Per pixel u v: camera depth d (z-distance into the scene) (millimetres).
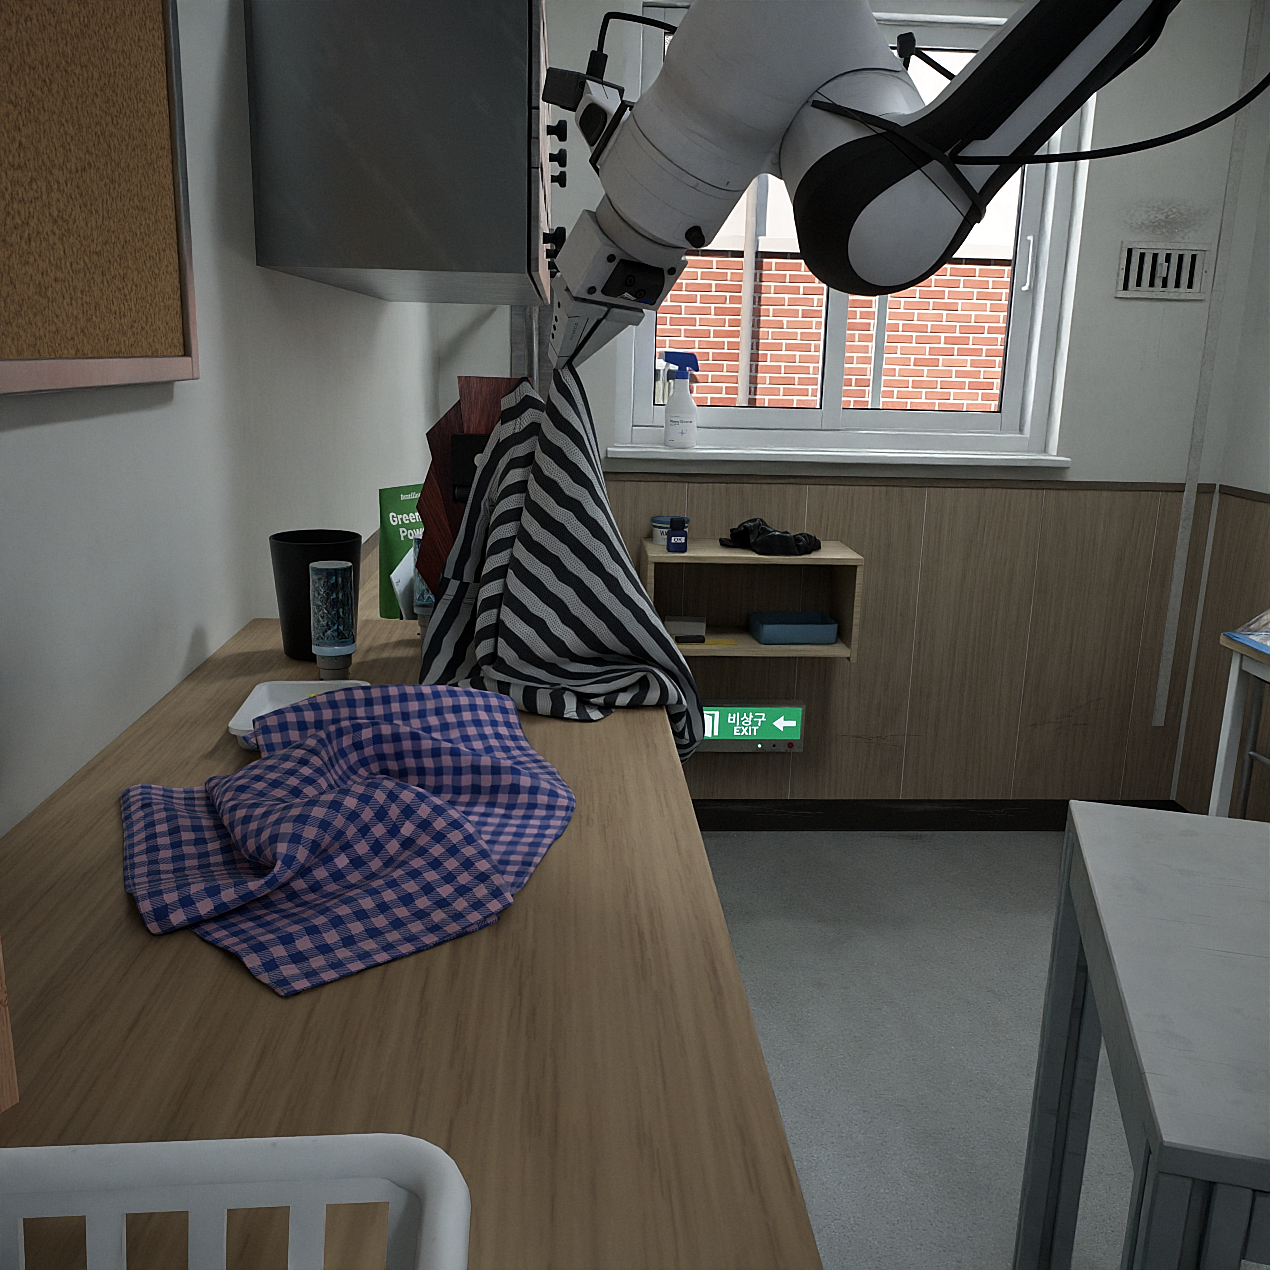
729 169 704
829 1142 1840
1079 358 2795
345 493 1559
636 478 2793
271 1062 421
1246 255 2760
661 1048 436
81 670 706
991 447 2904
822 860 2867
